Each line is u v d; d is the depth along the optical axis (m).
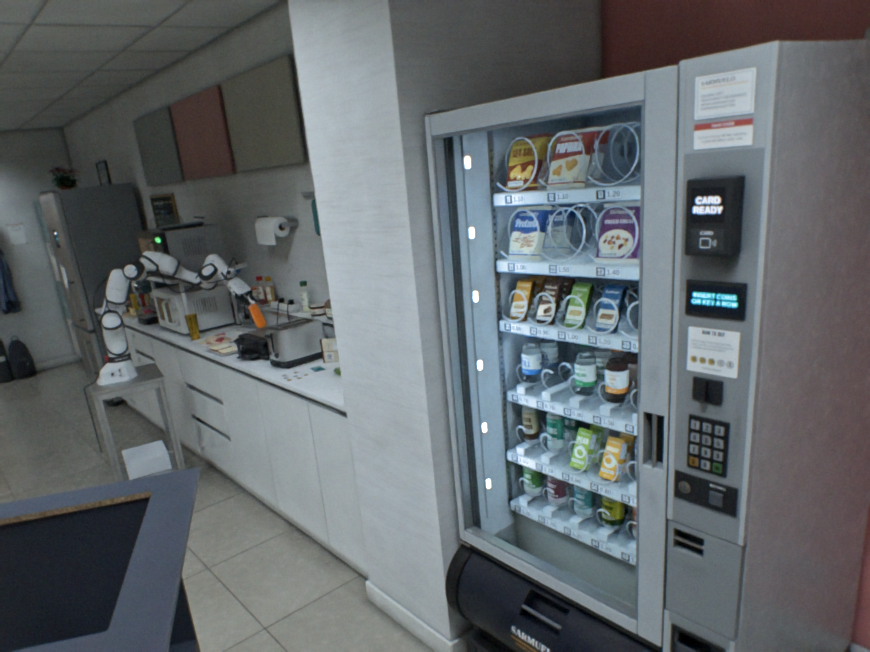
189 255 3.920
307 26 1.987
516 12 1.960
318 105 2.056
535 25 2.017
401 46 1.734
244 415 3.409
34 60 3.688
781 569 1.514
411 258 1.896
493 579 2.009
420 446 2.132
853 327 1.508
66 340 7.401
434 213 1.801
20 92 4.629
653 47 2.086
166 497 1.612
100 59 3.890
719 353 1.266
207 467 4.237
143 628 1.135
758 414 1.264
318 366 3.047
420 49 1.772
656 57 2.088
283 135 3.388
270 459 3.290
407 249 1.900
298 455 3.000
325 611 2.704
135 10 2.952
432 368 2.024
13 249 6.913
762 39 1.837
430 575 2.310
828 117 1.211
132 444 4.790
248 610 2.772
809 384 1.402
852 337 1.516
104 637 1.123
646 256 1.333
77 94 5.031
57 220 5.219
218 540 3.346
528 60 2.027
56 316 7.292
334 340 3.033
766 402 1.277
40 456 4.771
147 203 5.473
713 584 1.422
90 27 3.135
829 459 1.577
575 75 2.171
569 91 1.368
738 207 1.144
